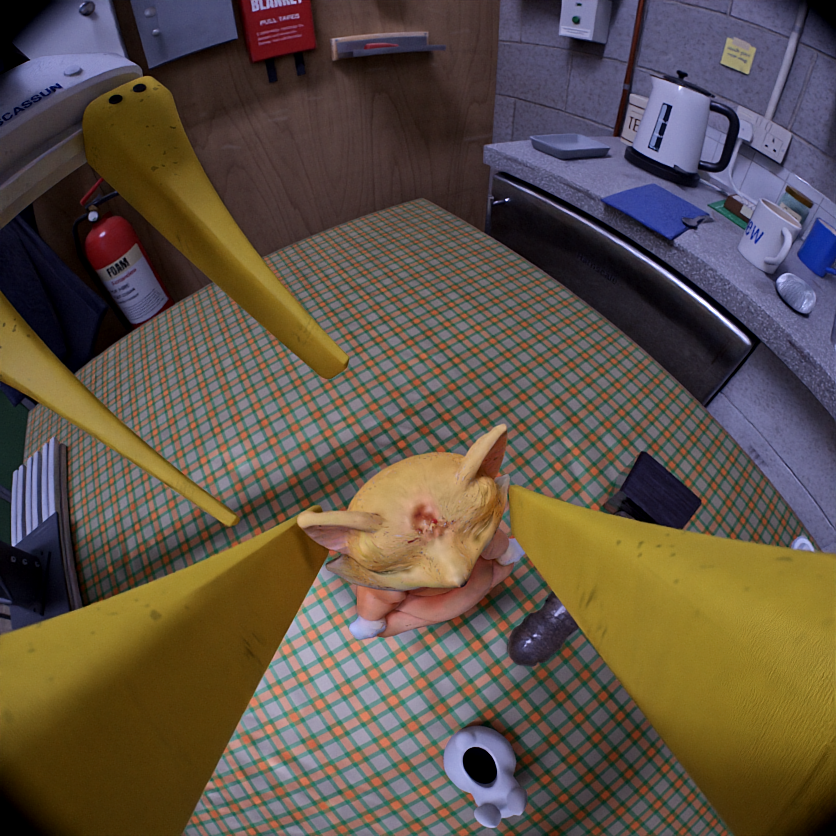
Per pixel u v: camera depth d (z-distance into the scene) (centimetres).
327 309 49.5
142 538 32.2
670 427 38.6
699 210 47.6
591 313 48.7
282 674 26.2
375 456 37.5
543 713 24.3
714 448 36.9
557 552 7.5
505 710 24.7
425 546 9.6
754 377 42.1
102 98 5.1
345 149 94.0
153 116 6.2
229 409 41.0
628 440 37.9
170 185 7.0
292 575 8.1
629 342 45.8
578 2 49.4
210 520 33.7
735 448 36.8
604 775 20.3
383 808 19.8
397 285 51.9
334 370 10.7
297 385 42.5
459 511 9.5
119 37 27.3
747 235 38.0
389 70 78.2
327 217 110.1
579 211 53.0
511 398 41.0
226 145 72.0
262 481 36.1
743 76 38.4
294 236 108.2
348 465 37.0
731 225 46.4
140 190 7.2
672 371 52.6
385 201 118.1
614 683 25.1
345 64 70.6
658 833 15.6
